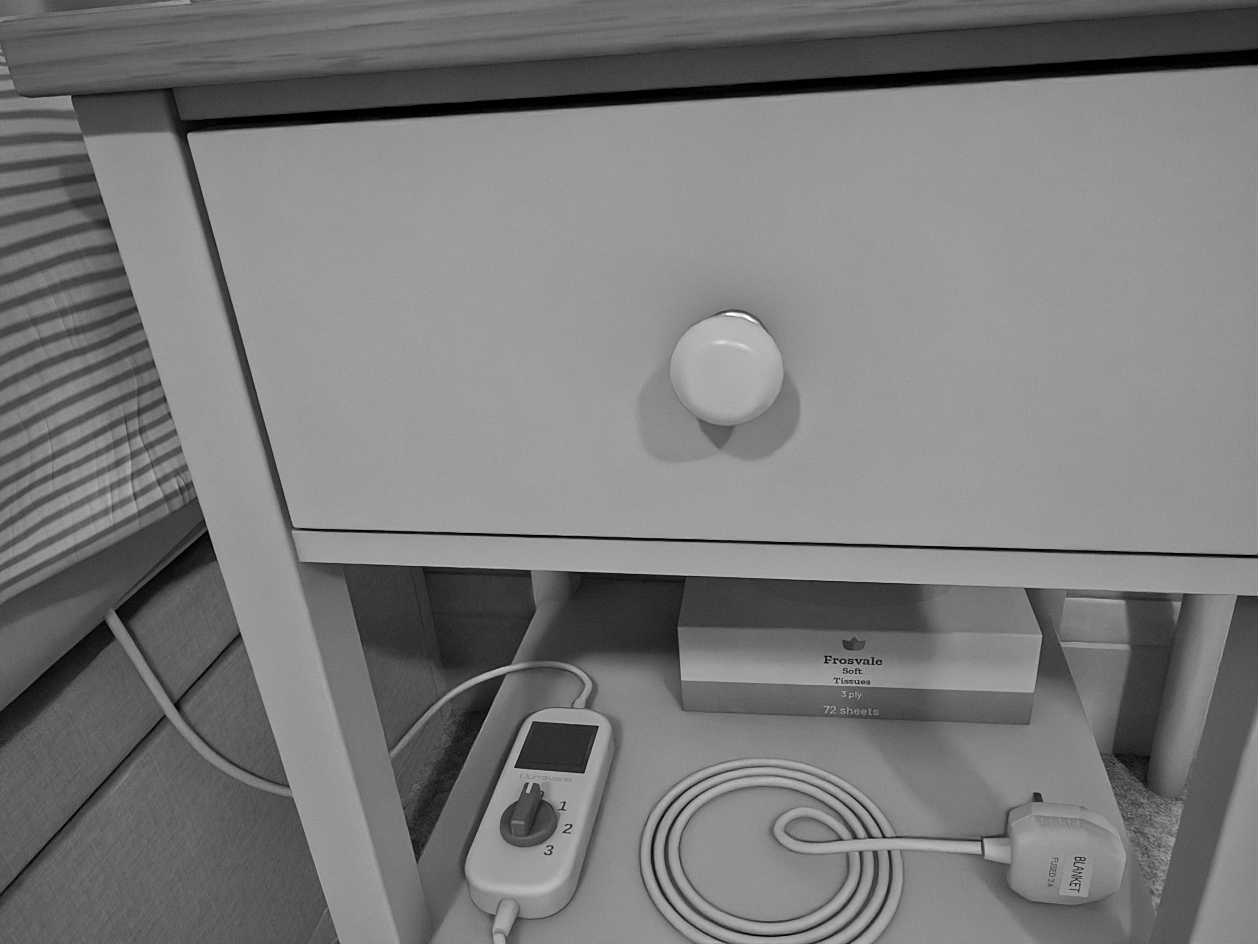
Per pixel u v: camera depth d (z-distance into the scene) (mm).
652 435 297
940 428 279
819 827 523
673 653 673
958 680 574
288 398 316
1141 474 274
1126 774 748
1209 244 244
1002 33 234
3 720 371
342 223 284
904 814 527
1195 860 350
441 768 812
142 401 360
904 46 239
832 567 312
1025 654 558
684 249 269
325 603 371
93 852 404
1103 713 752
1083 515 283
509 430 306
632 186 263
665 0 226
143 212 294
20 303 310
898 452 285
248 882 515
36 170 319
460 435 310
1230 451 267
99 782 408
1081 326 259
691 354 252
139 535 408
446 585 827
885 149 247
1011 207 248
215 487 339
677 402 291
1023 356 265
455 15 236
